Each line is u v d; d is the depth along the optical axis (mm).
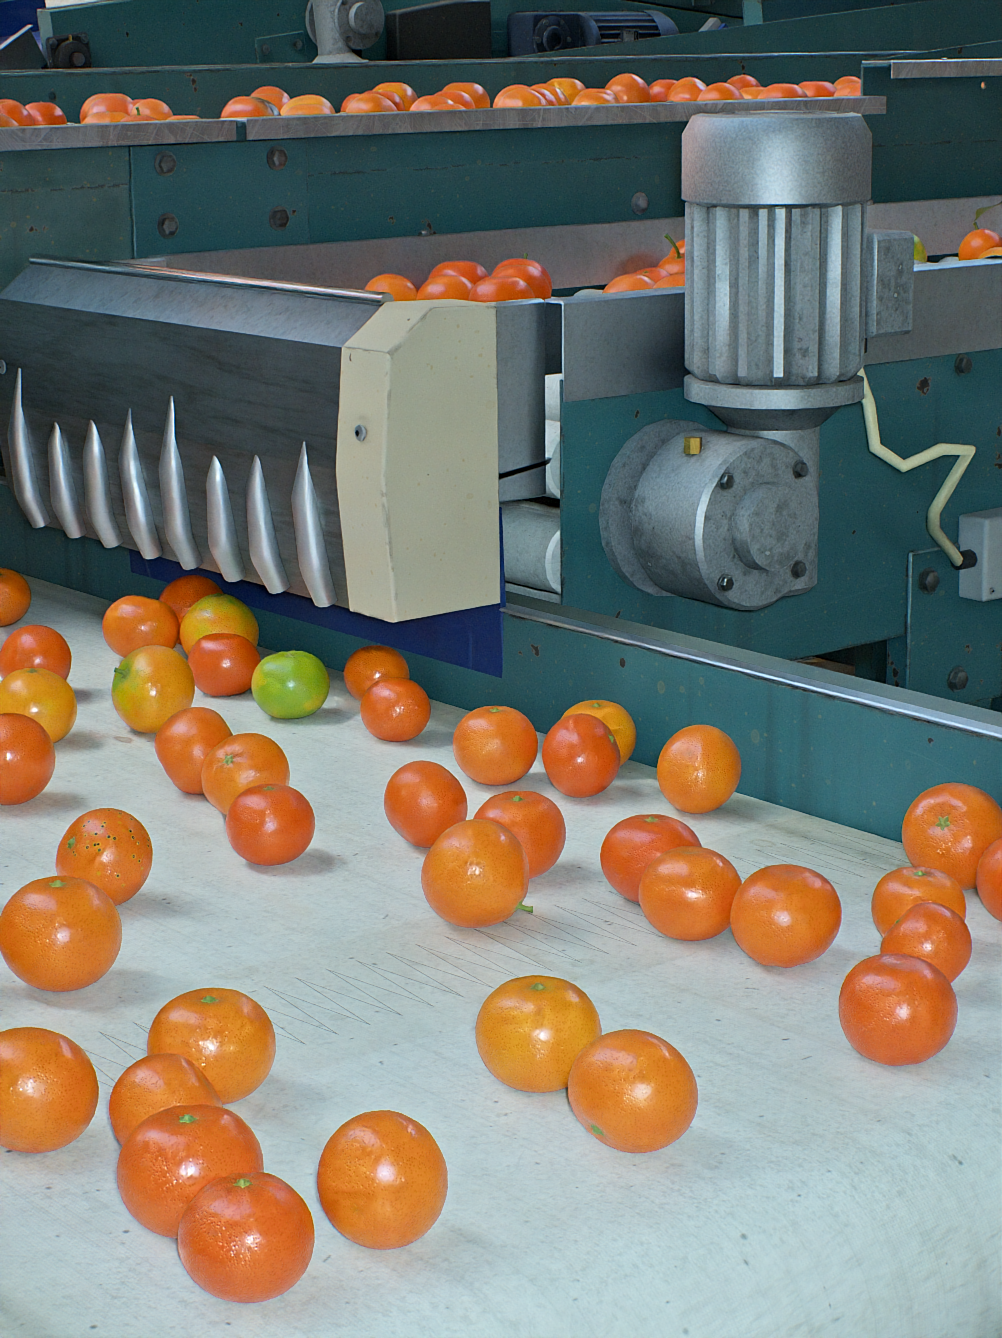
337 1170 1060
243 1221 1015
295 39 5308
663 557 1874
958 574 2167
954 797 1505
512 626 1882
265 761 1657
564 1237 1090
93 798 1722
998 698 3189
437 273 2384
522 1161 1163
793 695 1667
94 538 2149
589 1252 1080
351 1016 1336
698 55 3623
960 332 2121
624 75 3413
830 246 1836
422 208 2522
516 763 1719
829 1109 1214
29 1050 1156
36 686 1828
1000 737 1534
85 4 5042
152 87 3056
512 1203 1121
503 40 5594
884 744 1611
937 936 1331
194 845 1620
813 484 1899
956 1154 1190
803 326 1839
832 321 1848
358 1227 1063
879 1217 1146
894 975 1252
